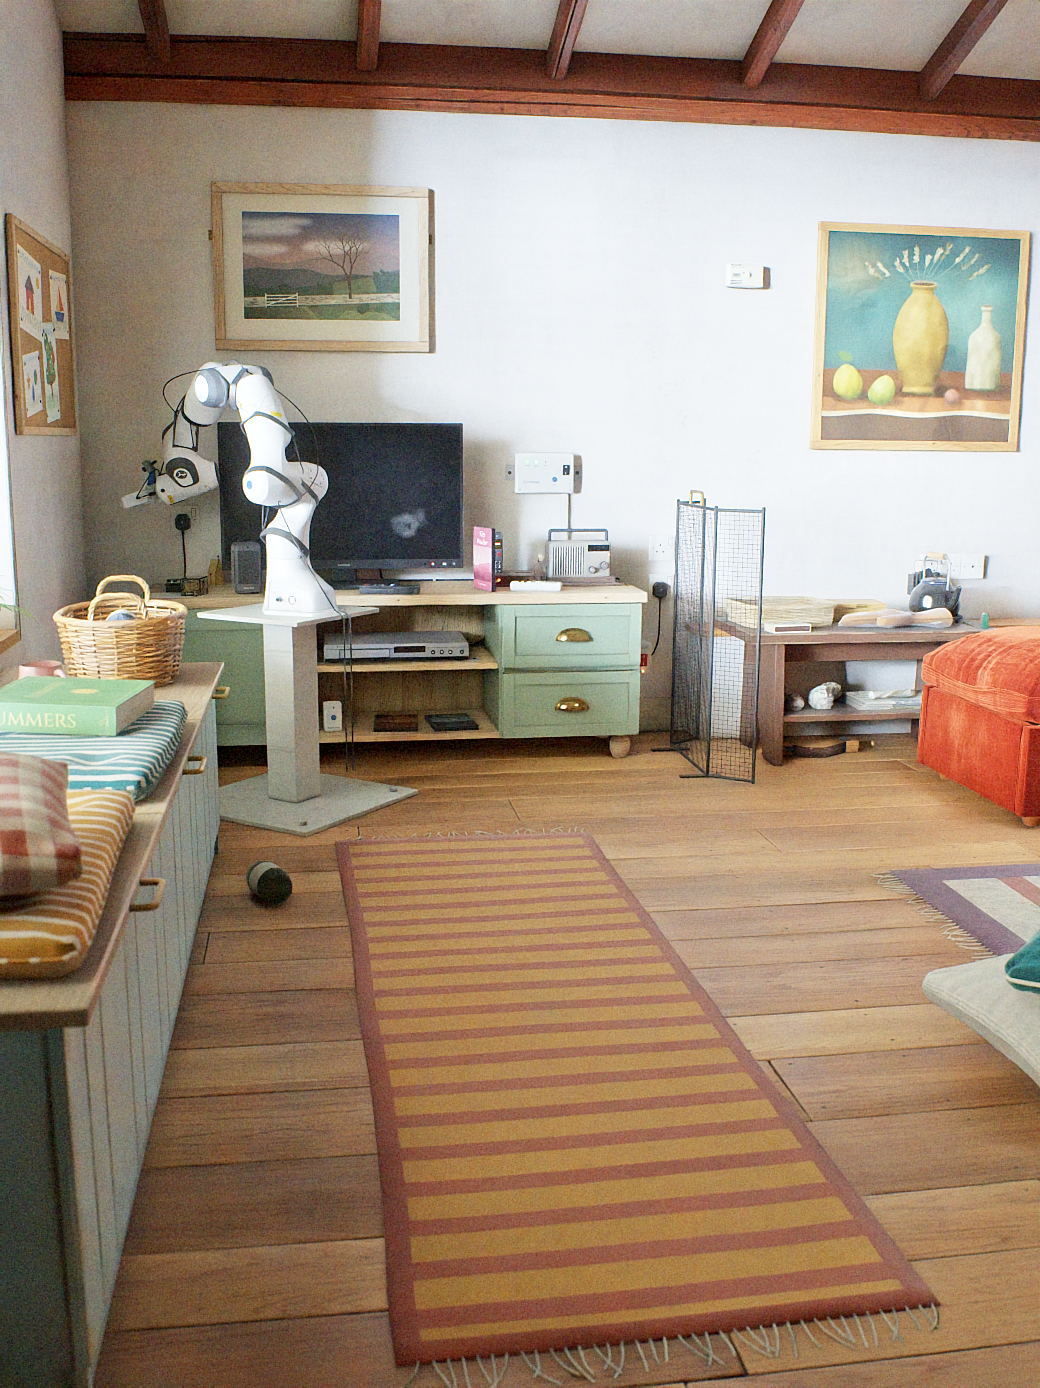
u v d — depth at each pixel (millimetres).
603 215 4173
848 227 4271
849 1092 2008
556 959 2512
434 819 3451
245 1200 1712
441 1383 1375
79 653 2693
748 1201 1707
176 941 2167
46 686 2226
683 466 4364
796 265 4293
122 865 1613
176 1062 2093
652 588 4413
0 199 3052
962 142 4298
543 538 4341
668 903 2834
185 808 2368
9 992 1238
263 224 4014
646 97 4111
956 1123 1913
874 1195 1729
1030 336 4457
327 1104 1966
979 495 4539
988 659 3536
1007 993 2039
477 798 3654
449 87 4016
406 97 3989
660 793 3719
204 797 2751
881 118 4213
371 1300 1511
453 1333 1446
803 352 4352
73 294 3981
